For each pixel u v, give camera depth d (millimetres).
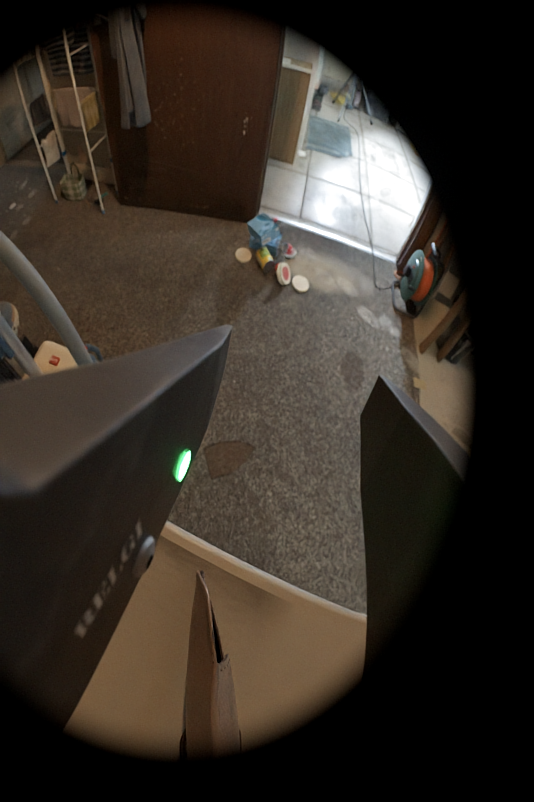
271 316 1433
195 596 151
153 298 1524
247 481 1100
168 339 1405
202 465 1136
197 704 123
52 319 512
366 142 2267
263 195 1881
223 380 1293
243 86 1191
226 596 197
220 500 1076
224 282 1547
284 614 189
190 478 1117
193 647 137
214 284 1544
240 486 1094
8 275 1680
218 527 1036
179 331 1422
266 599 194
